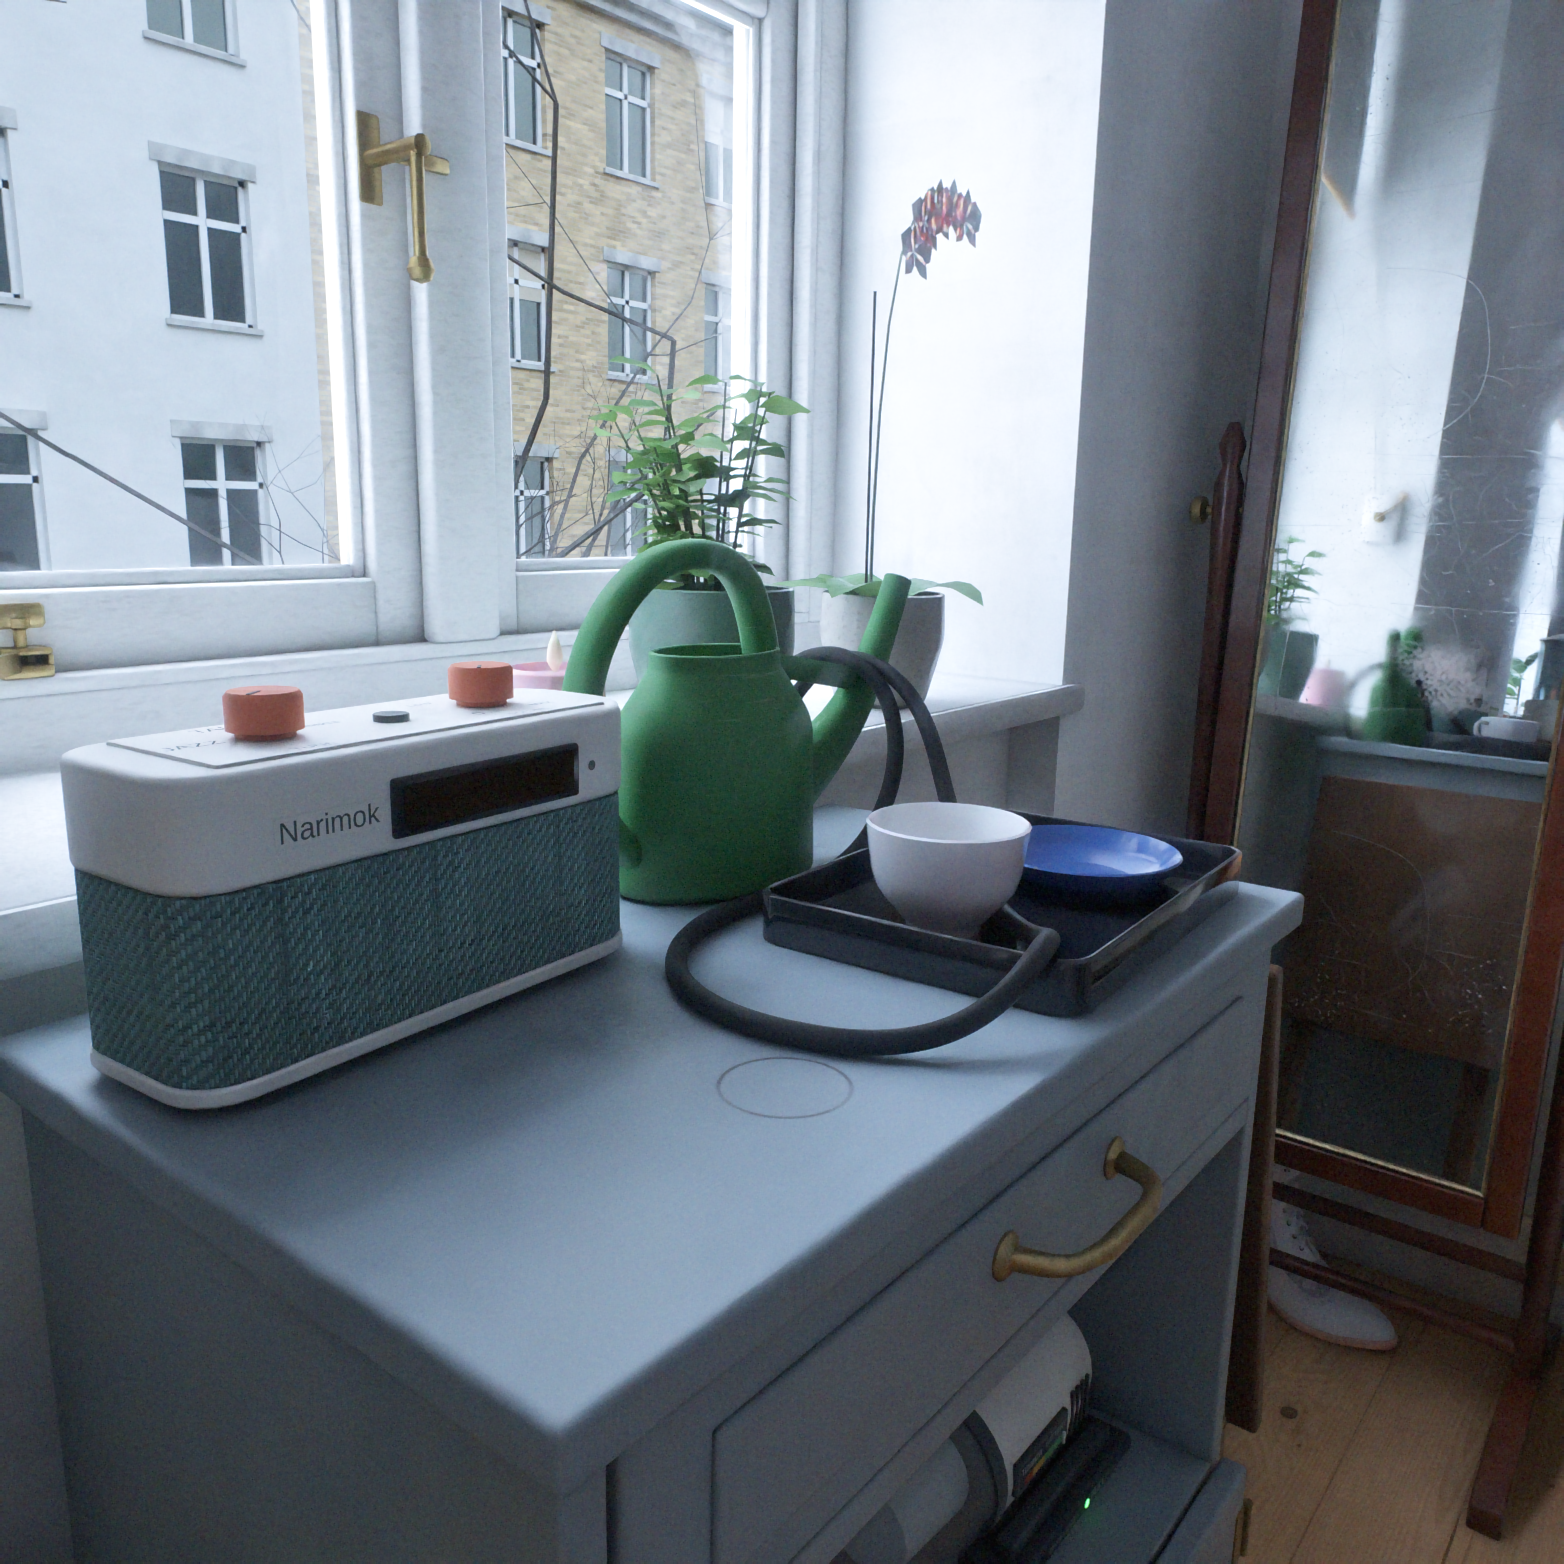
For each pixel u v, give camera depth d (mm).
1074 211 1287
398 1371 367
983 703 1232
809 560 1499
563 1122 484
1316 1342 1584
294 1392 438
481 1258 396
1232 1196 828
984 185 1344
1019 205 1323
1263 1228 901
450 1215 420
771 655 774
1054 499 1348
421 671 1094
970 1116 494
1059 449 1336
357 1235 407
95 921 488
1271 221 1635
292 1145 464
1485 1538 1283
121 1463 554
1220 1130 774
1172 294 1455
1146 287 1398
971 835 727
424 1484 391
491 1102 500
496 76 1099
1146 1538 803
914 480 1453
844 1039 543
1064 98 1276
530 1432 329
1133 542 1468
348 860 507
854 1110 498
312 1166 449
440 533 1089
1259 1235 904
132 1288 516
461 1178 443
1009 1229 540
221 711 959
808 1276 403
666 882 743
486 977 579
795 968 651
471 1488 374
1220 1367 853
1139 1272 880
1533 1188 1615
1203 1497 839
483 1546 375
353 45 993
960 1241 505
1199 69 1425
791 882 712
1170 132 1390
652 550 729
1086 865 811
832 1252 412
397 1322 366
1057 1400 799
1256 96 1564
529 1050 548
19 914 565
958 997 616
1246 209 1591
